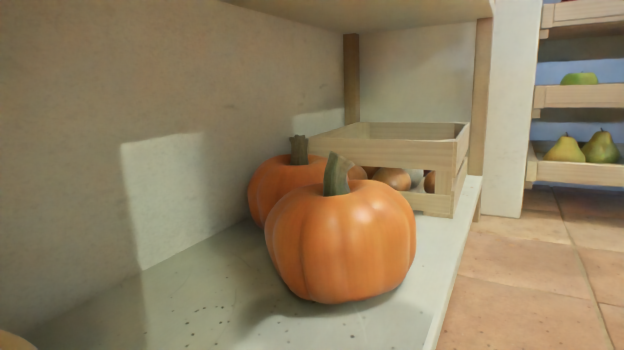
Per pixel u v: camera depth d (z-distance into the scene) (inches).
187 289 16.12
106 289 16.56
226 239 21.44
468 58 33.65
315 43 32.12
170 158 19.19
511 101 32.76
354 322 13.36
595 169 30.94
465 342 18.68
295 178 19.74
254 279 16.74
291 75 29.06
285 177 19.93
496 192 35.19
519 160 33.56
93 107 15.38
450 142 22.06
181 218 20.19
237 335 12.92
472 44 33.22
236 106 23.51
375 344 12.17
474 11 27.28
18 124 13.02
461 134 24.78
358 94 38.12
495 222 34.44
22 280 13.52
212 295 15.56
